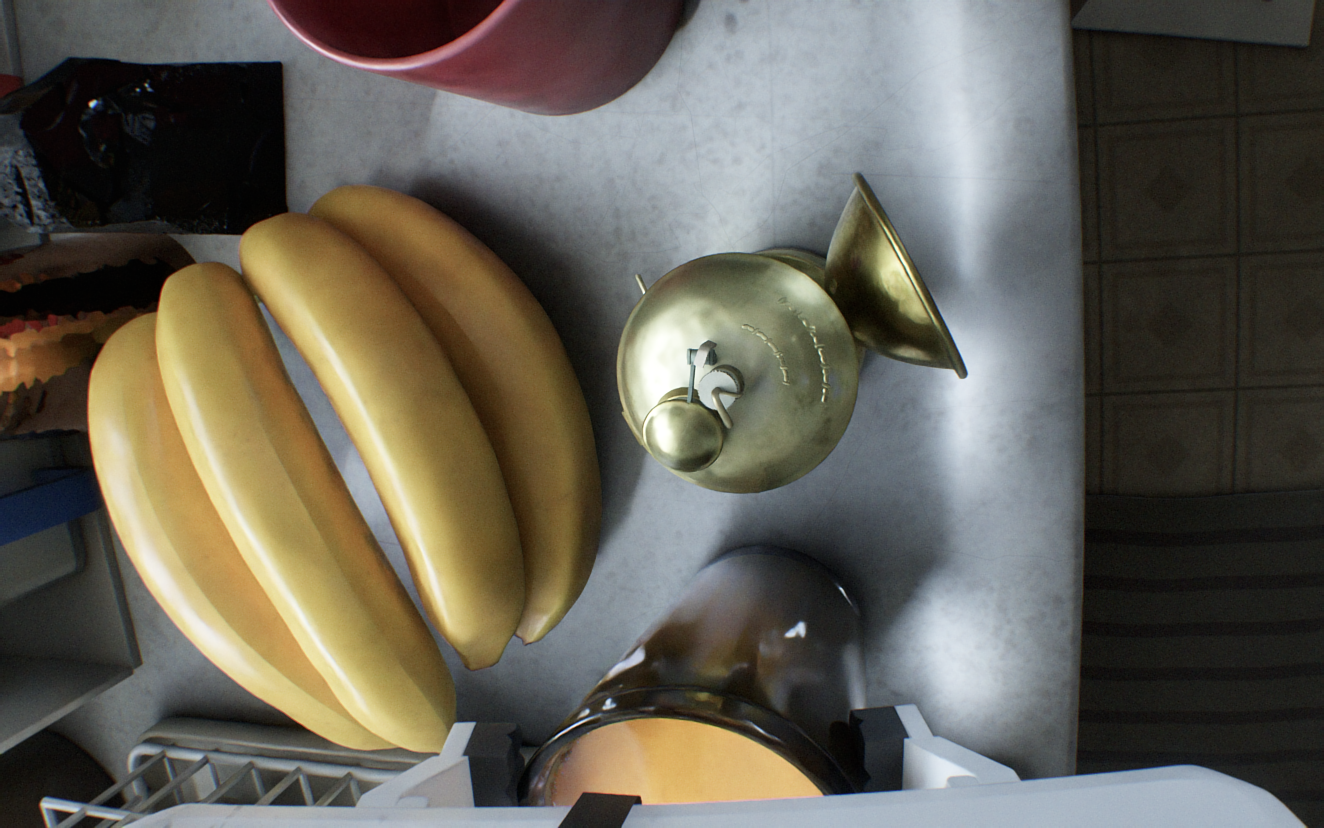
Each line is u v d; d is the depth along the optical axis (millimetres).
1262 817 130
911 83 249
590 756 195
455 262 262
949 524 274
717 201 270
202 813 145
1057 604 271
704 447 186
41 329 260
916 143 252
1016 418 262
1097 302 980
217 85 268
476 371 263
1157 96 916
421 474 236
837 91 255
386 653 248
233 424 228
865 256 195
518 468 268
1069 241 248
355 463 323
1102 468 1017
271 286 244
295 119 300
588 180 279
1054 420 260
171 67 256
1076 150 243
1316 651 987
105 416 243
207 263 257
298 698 267
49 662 380
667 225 276
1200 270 944
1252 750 1033
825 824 139
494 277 264
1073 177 244
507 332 262
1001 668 280
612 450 297
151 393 247
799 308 186
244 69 277
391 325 239
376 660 247
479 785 182
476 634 262
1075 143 243
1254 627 1003
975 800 142
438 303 261
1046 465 263
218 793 318
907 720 188
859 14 248
